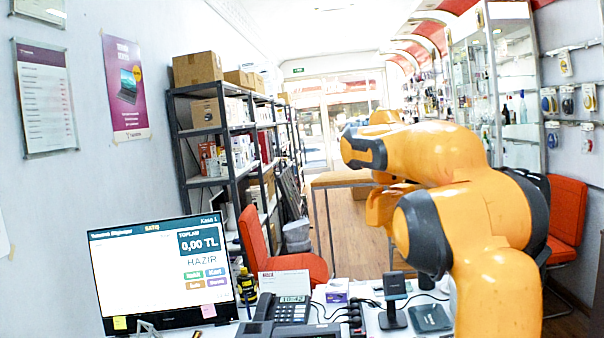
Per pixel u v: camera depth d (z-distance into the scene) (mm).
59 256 1288
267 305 1300
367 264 3555
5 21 1047
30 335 1055
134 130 2003
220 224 1355
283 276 1484
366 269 3440
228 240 2769
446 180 484
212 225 1350
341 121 9220
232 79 2862
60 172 1353
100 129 1669
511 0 2221
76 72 1490
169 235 1325
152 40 2300
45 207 1244
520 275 353
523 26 2320
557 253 2007
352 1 4804
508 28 2391
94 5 1626
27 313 1065
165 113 2451
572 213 2031
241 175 2729
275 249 3902
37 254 1168
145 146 2128
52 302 1202
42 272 1179
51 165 1301
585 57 1802
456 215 420
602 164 1793
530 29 2252
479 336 371
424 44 5361
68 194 1392
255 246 2337
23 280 1077
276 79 7409
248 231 2264
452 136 475
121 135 1859
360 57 9053
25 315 1053
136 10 2080
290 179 4605
